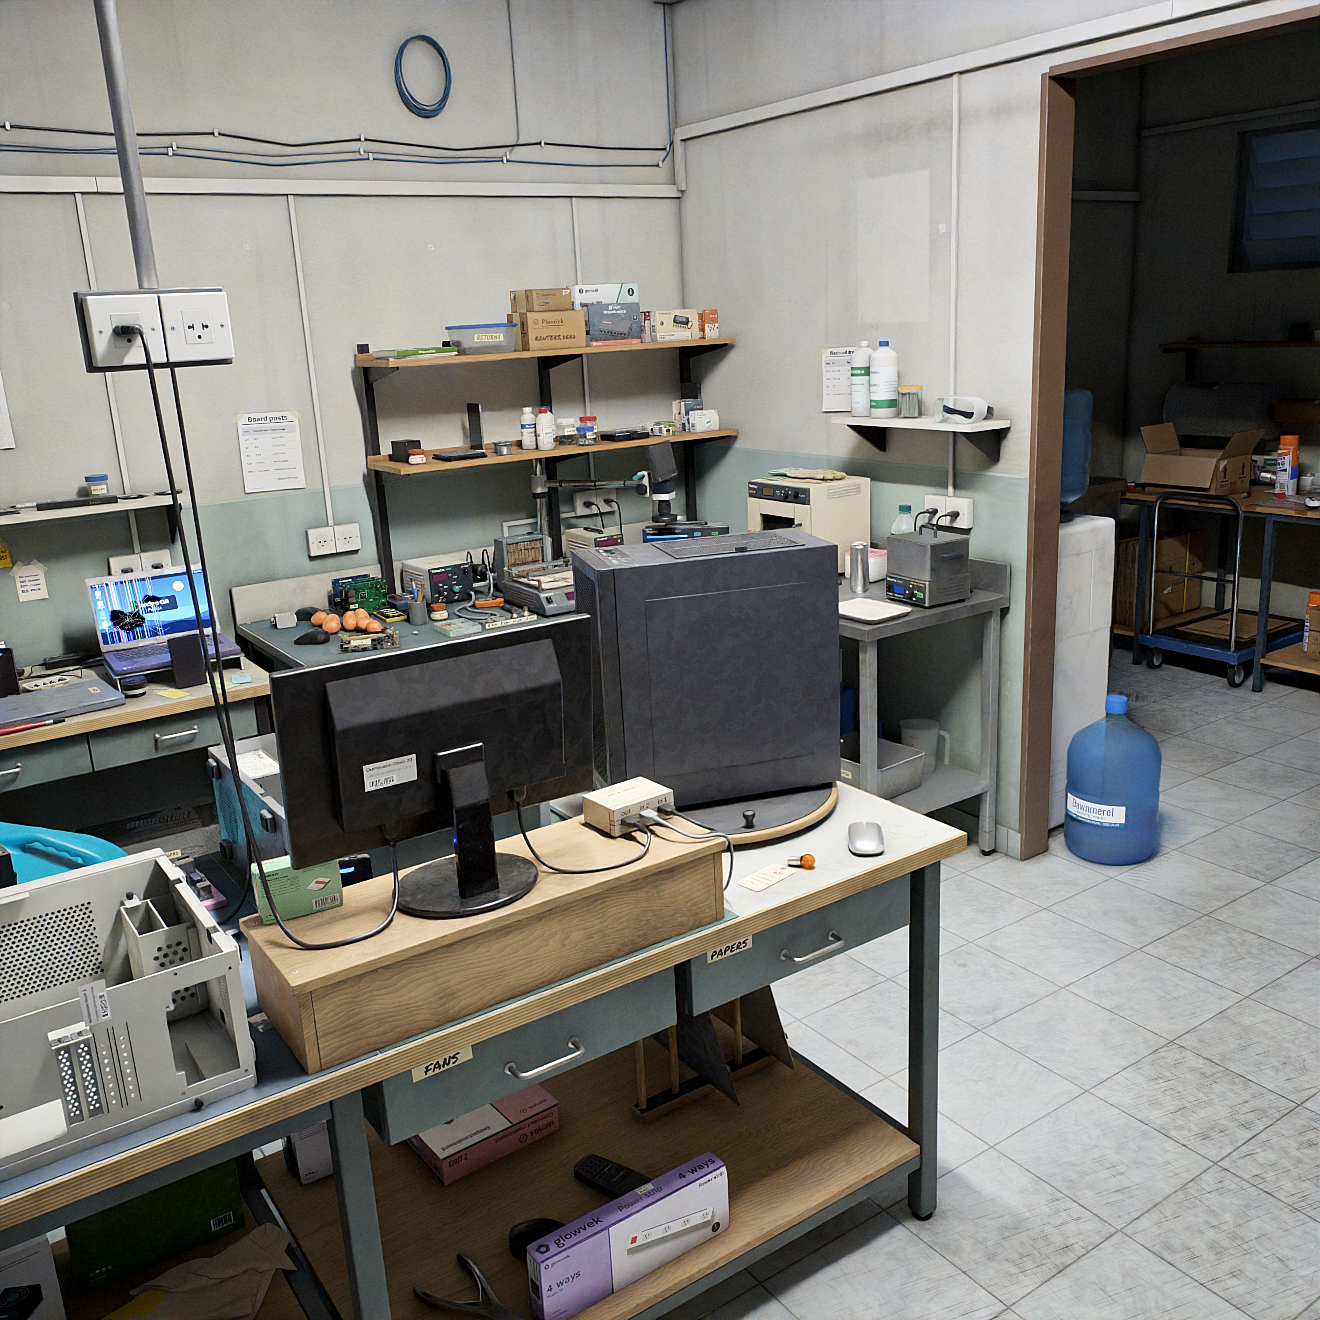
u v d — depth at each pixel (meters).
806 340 4.123
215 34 3.569
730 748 2.174
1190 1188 2.366
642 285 4.529
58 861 2.704
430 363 3.767
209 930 1.556
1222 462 5.256
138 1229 2.041
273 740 2.185
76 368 3.537
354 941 1.569
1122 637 6.126
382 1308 1.662
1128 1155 2.465
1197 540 5.893
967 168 3.443
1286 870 3.620
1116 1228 2.275
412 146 3.953
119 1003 1.390
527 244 4.242
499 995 1.652
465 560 4.310
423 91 3.939
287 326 3.845
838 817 2.202
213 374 3.749
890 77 3.579
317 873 1.644
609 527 4.635
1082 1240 2.251
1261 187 5.576
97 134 3.451
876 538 4.030
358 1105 1.579
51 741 3.063
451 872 1.731
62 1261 2.091
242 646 3.962
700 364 4.629
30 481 3.527
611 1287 1.954
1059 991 3.056
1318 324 5.382
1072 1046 2.830
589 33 4.218
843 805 2.253
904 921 2.099
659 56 4.385
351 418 4.016
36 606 3.600
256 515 3.905
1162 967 3.139
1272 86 5.348
